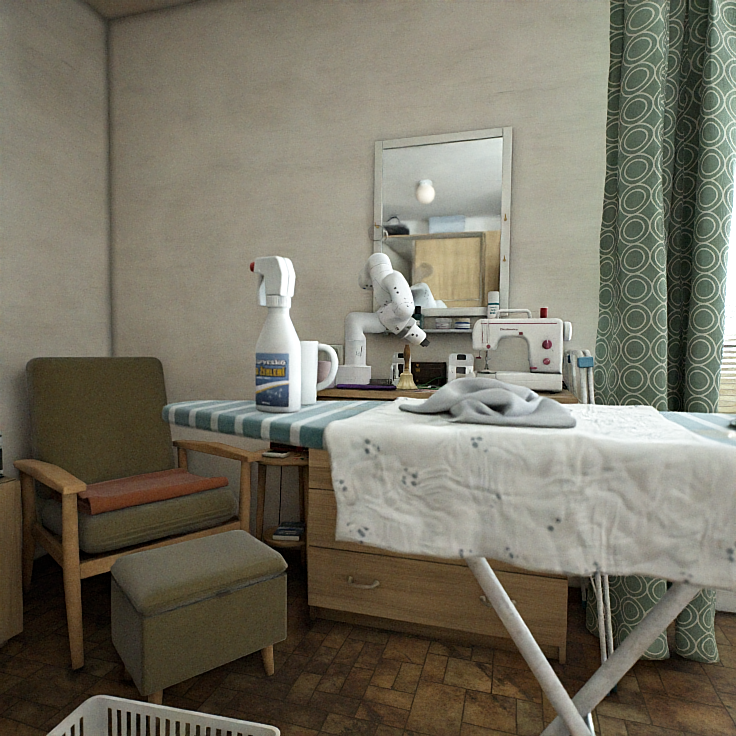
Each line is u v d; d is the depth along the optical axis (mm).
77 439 2047
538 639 1605
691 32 1575
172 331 2490
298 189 2271
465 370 1690
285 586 1520
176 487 1821
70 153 2337
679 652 1558
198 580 1357
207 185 2403
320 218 2247
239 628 1429
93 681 1499
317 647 1680
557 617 1586
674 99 1594
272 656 1537
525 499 510
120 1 2384
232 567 1432
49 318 2252
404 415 698
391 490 551
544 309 1754
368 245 2188
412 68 2105
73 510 1538
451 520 532
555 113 1955
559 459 499
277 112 2286
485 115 2029
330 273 2243
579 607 1960
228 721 1048
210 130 2387
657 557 479
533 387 1693
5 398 2066
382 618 1793
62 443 2009
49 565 2263
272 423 645
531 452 507
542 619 1599
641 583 1525
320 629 1788
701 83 1578
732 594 1915
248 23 2309
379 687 1485
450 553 531
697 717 1377
